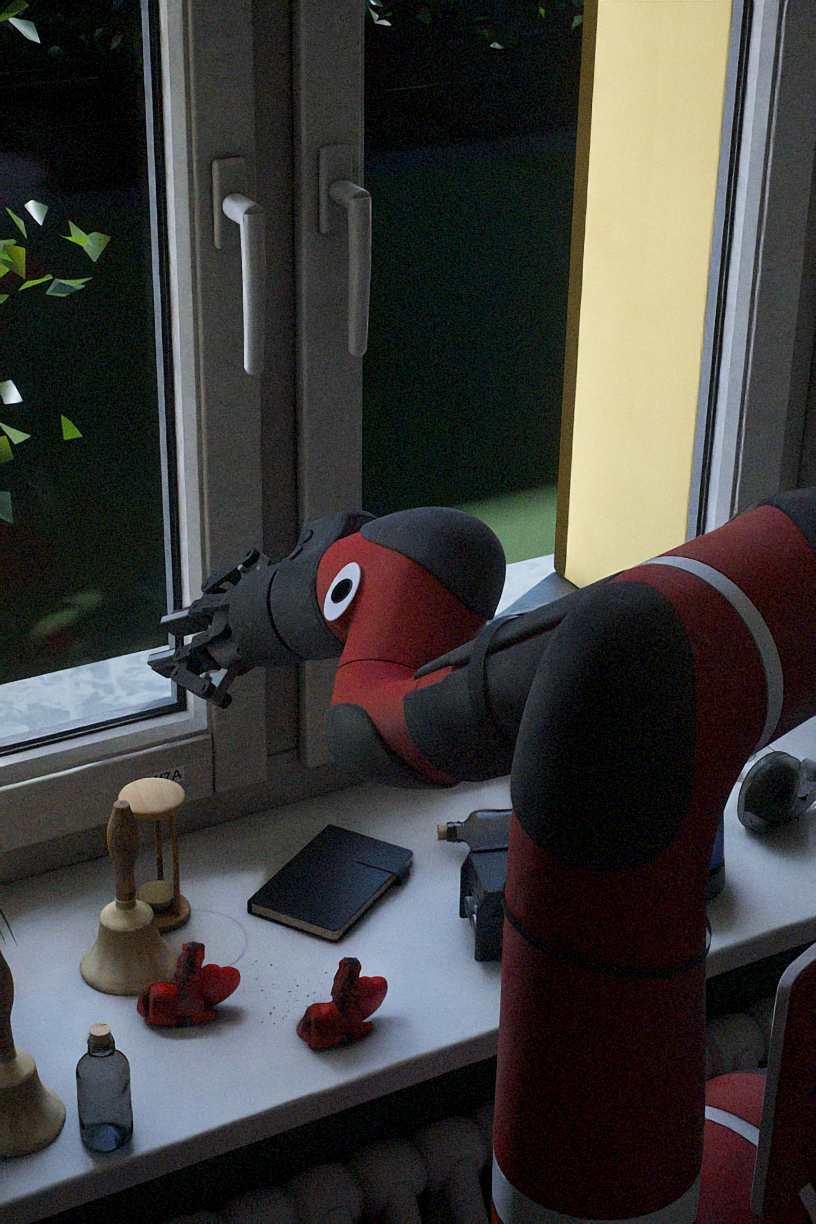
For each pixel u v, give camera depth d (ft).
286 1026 5.346
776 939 5.776
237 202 5.175
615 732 2.911
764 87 6.030
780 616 3.012
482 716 3.861
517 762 3.082
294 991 5.477
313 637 4.728
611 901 2.993
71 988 5.473
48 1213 4.836
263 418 5.690
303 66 5.229
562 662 2.974
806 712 3.107
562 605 3.738
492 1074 6.113
